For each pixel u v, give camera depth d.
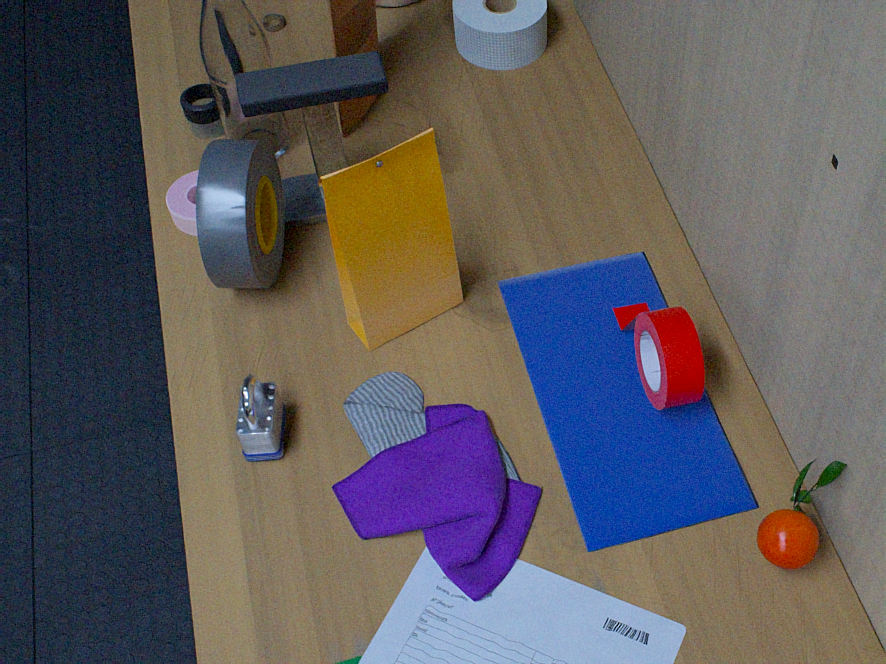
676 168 1.095
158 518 1.912
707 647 0.858
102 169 2.404
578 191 1.145
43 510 1.914
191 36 1.272
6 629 1.786
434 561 0.892
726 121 0.935
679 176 1.091
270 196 1.040
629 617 0.869
